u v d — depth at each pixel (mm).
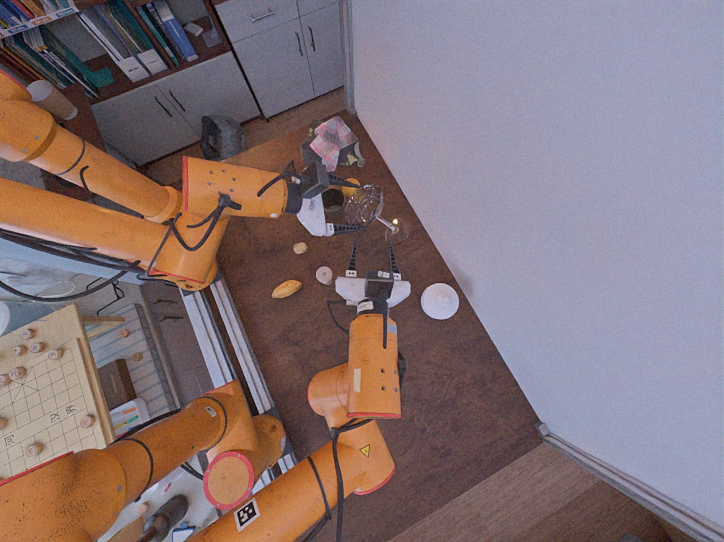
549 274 541
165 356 1189
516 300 688
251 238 1014
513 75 418
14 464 824
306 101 2010
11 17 1031
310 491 374
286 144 1108
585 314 504
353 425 419
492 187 578
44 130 478
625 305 422
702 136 267
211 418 582
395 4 595
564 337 586
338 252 1002
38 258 793
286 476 391
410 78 669
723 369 341
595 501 1440
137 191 648
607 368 515
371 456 419
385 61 740
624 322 438
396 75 721
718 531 443
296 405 882
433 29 526
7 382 871
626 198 353
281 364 911
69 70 1263
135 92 1424
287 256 998
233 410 647
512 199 540
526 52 384
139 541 855
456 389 895
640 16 268
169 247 435
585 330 522
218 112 1744
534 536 1403
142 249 428
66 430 846
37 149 479
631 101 304
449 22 483
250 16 1339
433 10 504
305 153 1070
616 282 419
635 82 293
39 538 268
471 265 822
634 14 271
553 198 453
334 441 418
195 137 1823
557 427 793
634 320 420
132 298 1232
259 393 859
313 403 469
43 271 1133
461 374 906
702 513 468
